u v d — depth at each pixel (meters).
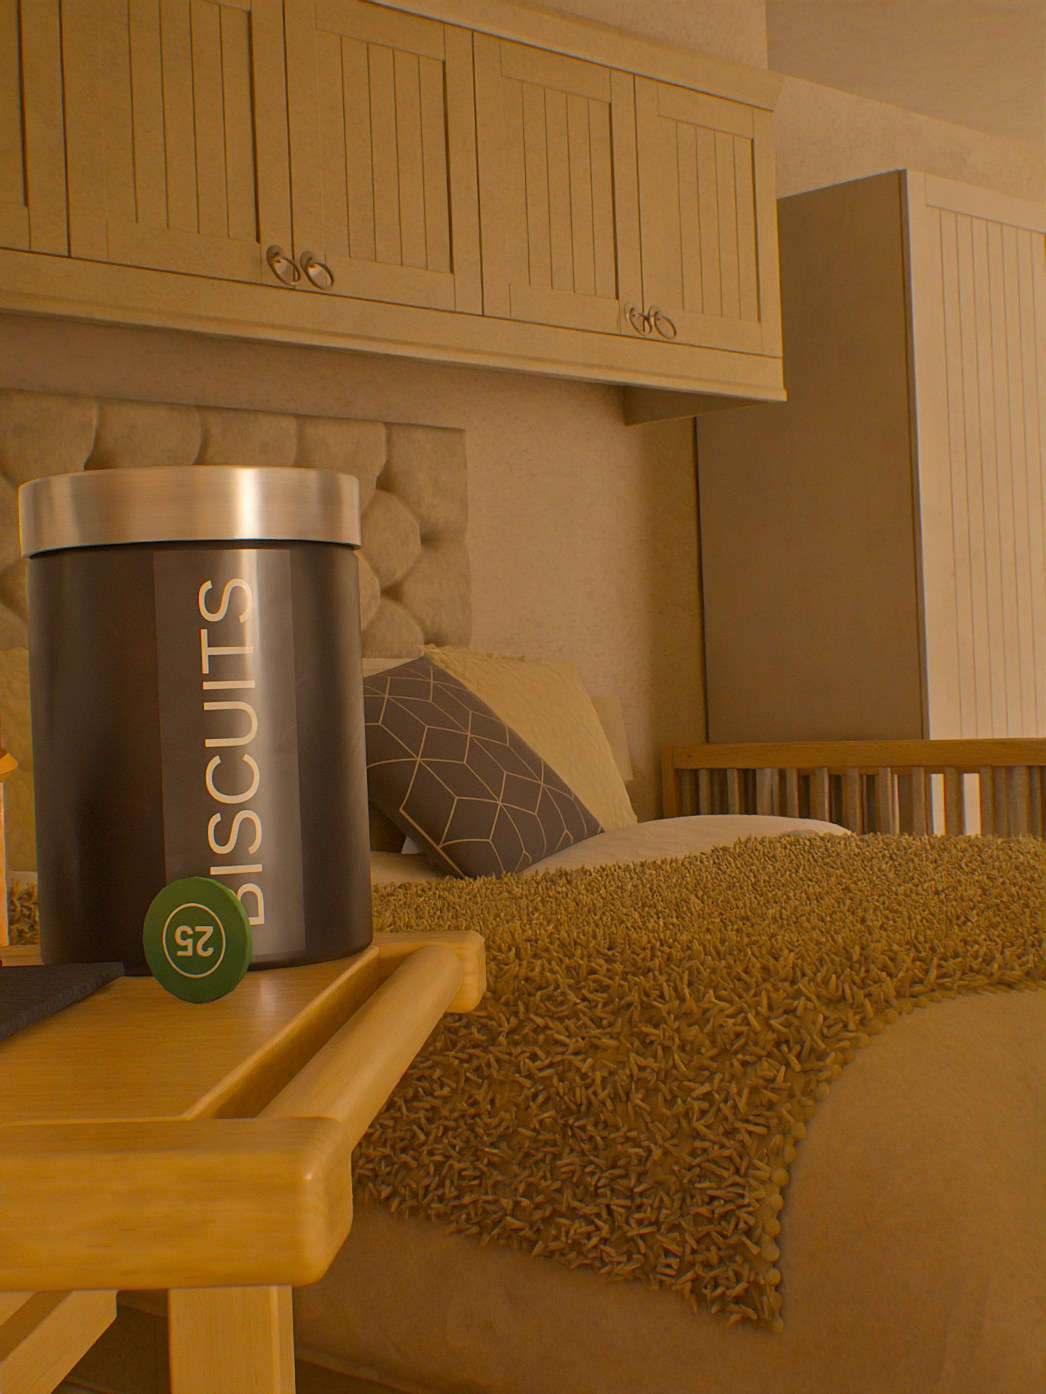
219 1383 0.817
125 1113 0.483
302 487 0.757
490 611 4.326
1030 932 2.017
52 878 0.764
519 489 4.396
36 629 0.769
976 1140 1.591
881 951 1.833
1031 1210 1.547
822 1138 1.643
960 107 5.414
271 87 3.428
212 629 0.740
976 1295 1.498
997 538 4.572
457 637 4.152
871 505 4.446
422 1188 1.919
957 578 4.460
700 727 4.775
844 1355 1.588
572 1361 1.773
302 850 0.754
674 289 4.121
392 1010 0.647
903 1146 1.594
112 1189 0.432
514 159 3.823
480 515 4.315
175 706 0.739
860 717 4.478
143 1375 2.410
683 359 4.130
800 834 3.638
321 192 3.495
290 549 0.755
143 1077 0.531
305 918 0.754
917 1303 1.533
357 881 0.780
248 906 0.743
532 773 3.380
